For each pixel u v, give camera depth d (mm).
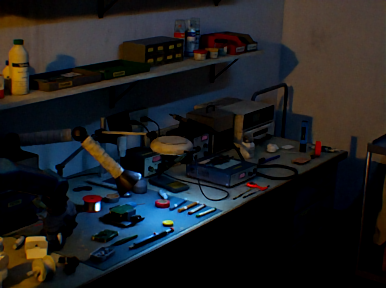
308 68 4563
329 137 4570
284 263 3589
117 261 2460
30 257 2457
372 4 4265
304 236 3678
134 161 3266
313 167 3535
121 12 3359
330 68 4482
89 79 2955
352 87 4426
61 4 3048
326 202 3800
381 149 3743
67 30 3103
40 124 3074
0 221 2599
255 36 4361
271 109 3941
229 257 3337
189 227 2768
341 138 4527
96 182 3155
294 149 3810
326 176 3740
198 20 3860
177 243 2674
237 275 3758
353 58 4389
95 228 2714
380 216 4479
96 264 2431
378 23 4266
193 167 3284
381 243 4508
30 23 2930
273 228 3587
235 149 3422
